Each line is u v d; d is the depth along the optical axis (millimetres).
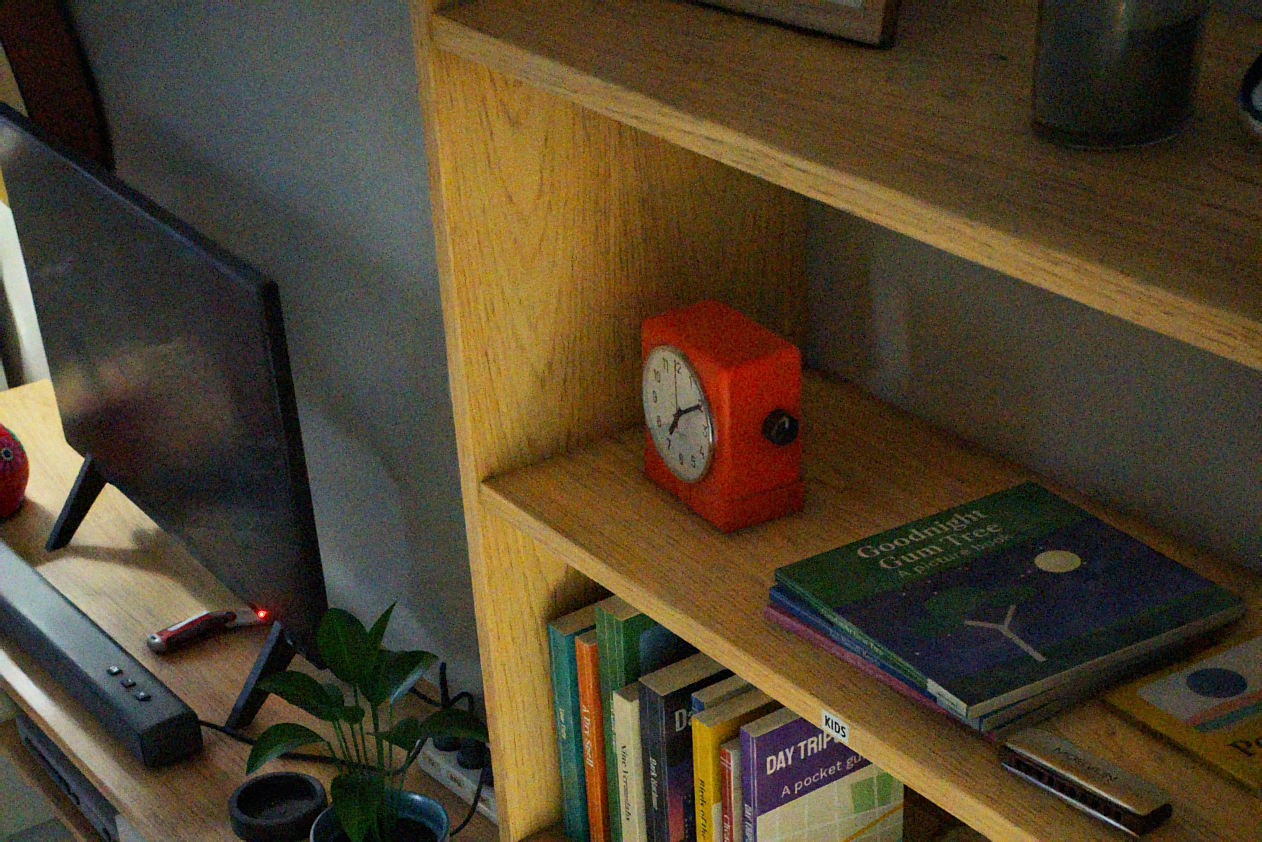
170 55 2552
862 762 1557
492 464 1578
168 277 2322
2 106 2630
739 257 1616
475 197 1470
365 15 2131
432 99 1421
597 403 1605
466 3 1403
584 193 1516
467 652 2484
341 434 2550
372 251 2306
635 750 1614
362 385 2451
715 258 1604
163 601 2714
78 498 2827
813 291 1660
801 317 1676
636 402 1625
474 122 1444
